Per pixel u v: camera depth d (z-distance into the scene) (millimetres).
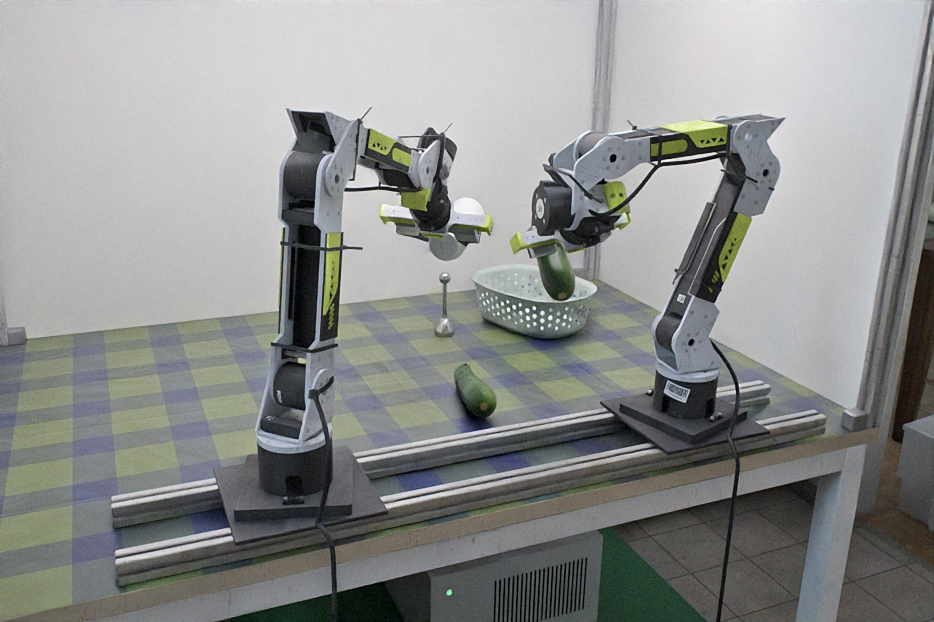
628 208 1179
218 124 1744
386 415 1423
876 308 1366
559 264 1319
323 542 1078
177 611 1022
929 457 2642
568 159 1199
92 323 1759
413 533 1112
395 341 1745
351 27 1792
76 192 1676
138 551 1003
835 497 1451
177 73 1686
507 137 2005
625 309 1966
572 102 2045
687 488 1298
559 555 1791
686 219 1833
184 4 1655
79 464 1250
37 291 1701
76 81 1621
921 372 3153
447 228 1404
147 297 1788
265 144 1792
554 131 2049
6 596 968
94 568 1019
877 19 1342
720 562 2509
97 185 1688
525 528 1196
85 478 1214
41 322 1720
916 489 2732
